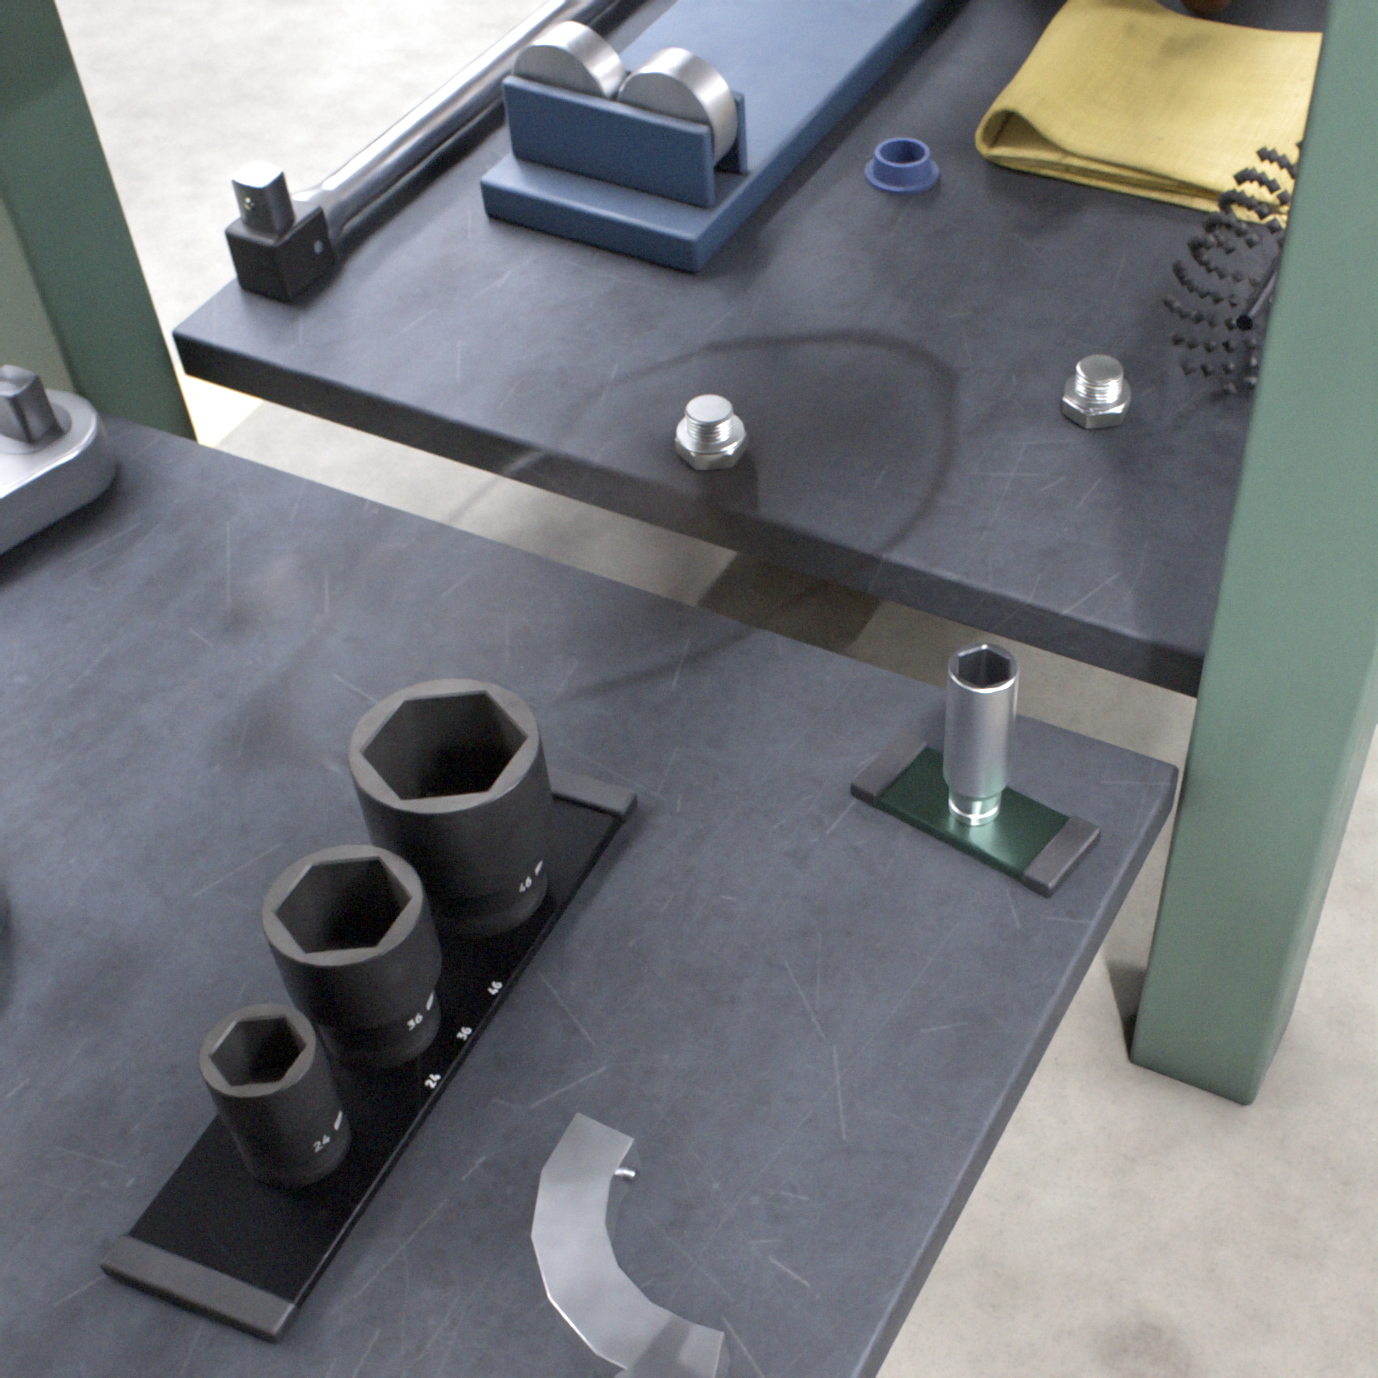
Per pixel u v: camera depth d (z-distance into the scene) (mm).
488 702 647
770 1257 603
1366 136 528
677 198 926
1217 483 833
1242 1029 833
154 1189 617
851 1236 608
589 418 858
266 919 597
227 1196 609
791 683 758
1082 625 785
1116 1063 889
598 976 670
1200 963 813
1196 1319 810
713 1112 636
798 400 867
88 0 1488
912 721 745
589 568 1094
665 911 688
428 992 619
